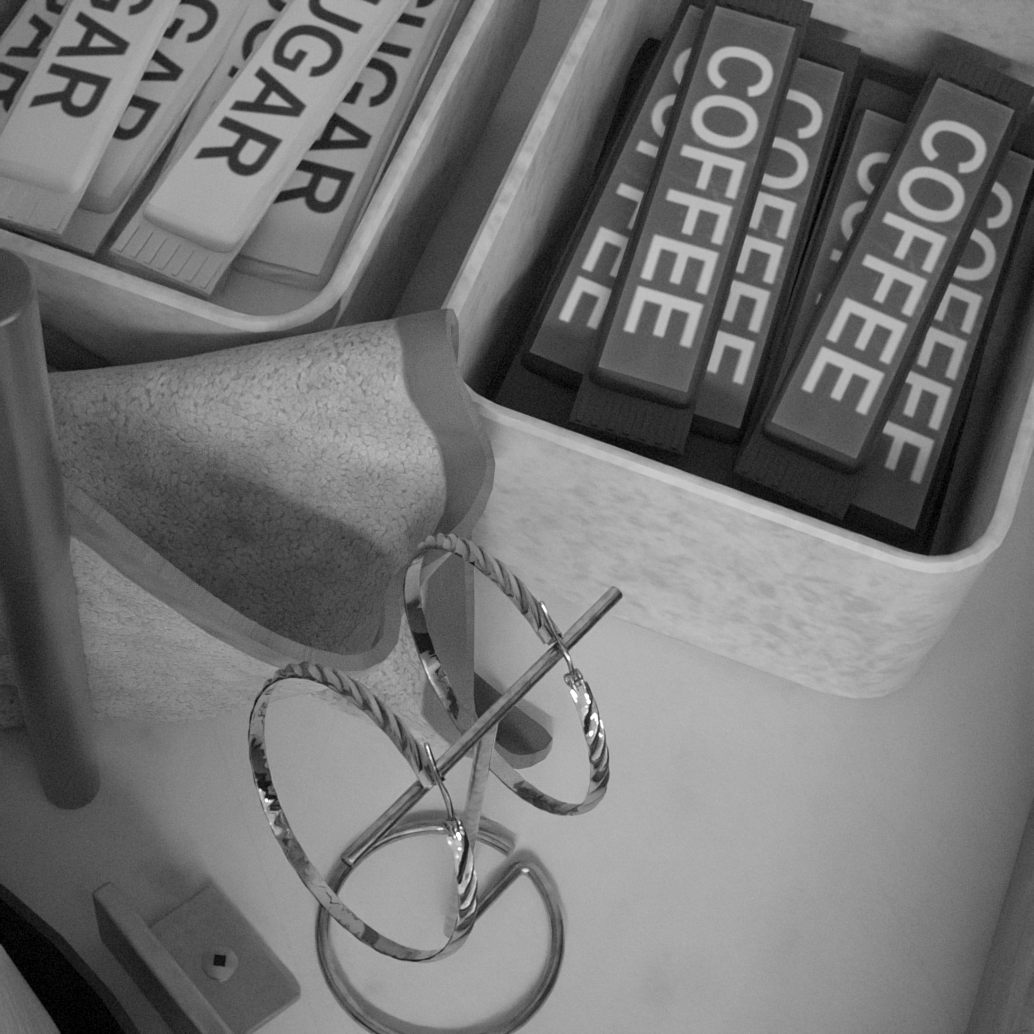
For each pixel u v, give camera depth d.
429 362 0.360
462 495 0.366
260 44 0.427
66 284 0.385
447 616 0.385
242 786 0.398
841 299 0.408
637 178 0.427
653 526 0.383
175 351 0.391
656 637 0.418
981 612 0.427
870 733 0.413
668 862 0.397
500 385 0.413
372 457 0.372
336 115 0.429
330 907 0.340
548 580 0.411
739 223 0.415
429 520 0.371
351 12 0.431
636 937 0.390
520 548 0.405
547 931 0.390
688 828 0.401
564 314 0.412
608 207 0.423
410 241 0.428
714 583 0.391
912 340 0.406
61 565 0.326
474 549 0.331
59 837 0.390
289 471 0.377
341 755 0.402
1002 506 0.373
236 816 0.395
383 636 0.350
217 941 0.382
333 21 0.430
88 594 0.347
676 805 0.403
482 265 0.389
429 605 0.387
